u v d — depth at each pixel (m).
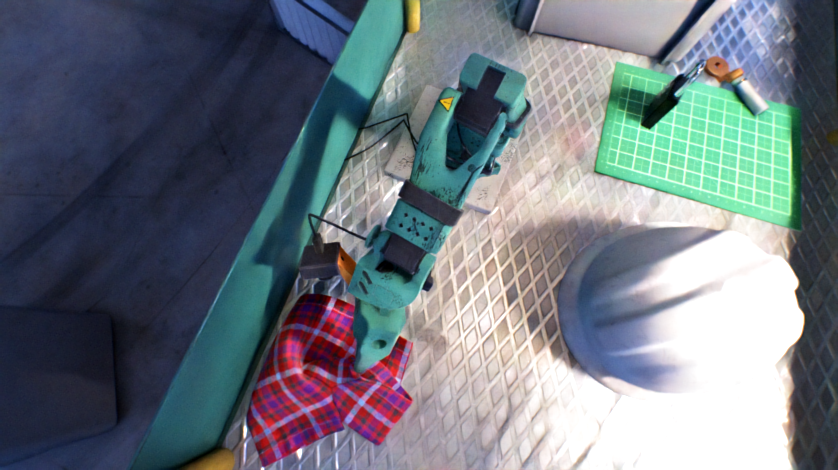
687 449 0.415
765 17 0.624
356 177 0.522
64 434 0.918
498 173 0.504
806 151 0.540
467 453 0.412
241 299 0.369
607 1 0.526
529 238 0.494
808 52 0.600
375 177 0.522
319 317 0.443
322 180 0.476
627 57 0.594
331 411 0.407
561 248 0.490
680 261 0.351
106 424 1.041
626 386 0.418
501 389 0.434
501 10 0.624
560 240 0.494
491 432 0.419
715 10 0.498
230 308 0.354
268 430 0.413
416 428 0.420
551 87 0.574
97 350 1.086
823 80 0.582
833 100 0.570
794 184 0.520
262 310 0.424
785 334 0.329
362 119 0.553
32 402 0.867
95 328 1.103
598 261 0.436
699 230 0.384
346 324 0.452
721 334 0.329
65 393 0.952
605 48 0.600
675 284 0.346
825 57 0.597
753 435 0.420
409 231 0.298
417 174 0.297
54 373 0.940
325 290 0.470
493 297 0.468
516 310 0.463
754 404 0.431
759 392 0.435
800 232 0.500
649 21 0.537
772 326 0.331
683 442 0.417
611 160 0.530
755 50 0.600
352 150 0.539
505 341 0.451
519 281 0.475
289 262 0.456
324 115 0.422
